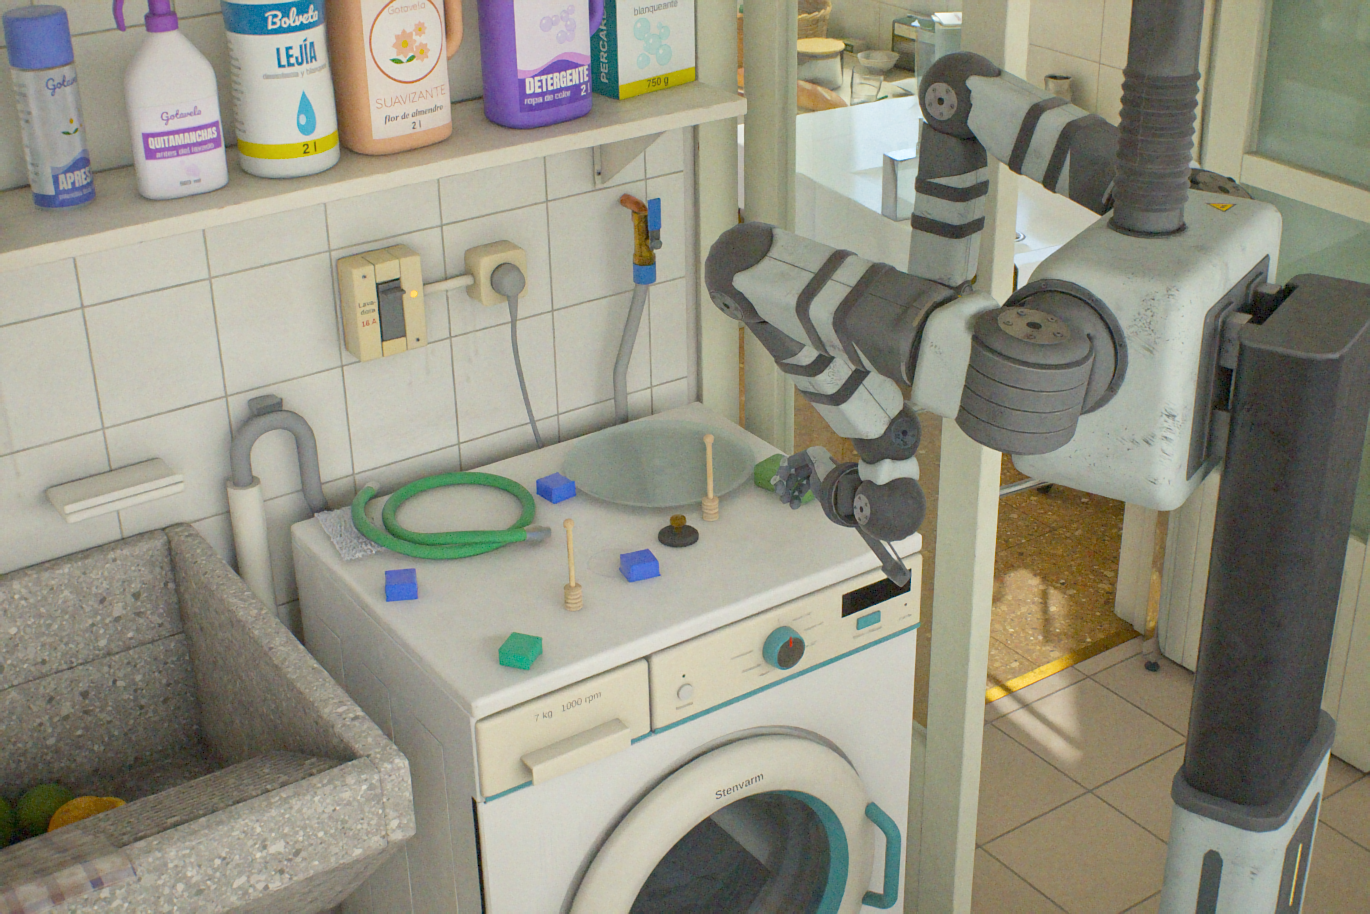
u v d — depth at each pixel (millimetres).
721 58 2395
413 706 1998
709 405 2601
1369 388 1611
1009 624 3567
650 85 2224
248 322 2148
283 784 1747
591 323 2438
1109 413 1551
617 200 2390
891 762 2278
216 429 2175
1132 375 1525
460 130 2094
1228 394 1639
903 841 2352
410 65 1985
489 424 2402
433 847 2064
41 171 1841
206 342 2126
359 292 2162
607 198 2380
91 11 1912
